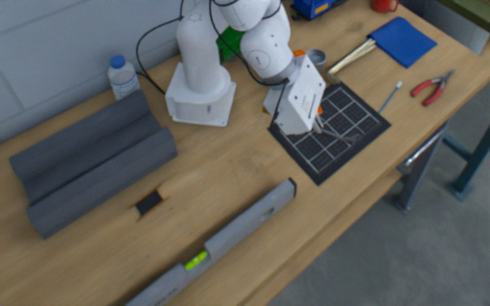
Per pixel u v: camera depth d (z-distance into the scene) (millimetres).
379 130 986
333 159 927
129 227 812
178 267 716
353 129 986
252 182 886
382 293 1463
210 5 806
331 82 1089
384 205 1696
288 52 788
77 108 1017
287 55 783
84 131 888
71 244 787
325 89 1074
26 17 838
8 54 854
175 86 980
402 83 1093
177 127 983
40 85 941
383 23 1276
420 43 1202
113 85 970
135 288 735
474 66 1150
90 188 797
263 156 932
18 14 824
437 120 1014
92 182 802
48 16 867
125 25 1005
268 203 802
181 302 721
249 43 761
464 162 1848
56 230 797
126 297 725
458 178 1711
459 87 1093
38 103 963
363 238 1599
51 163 876
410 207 1686
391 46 1191
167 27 1096
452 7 1363
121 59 953
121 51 1039
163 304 716
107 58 1023
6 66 865
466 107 2073
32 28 858
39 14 852
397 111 1031
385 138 973
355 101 1048
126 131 950
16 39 849
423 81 1106
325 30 1246
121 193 862
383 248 1573
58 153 874
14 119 944
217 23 876
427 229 1629
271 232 811
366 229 1624
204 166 911
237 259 774
